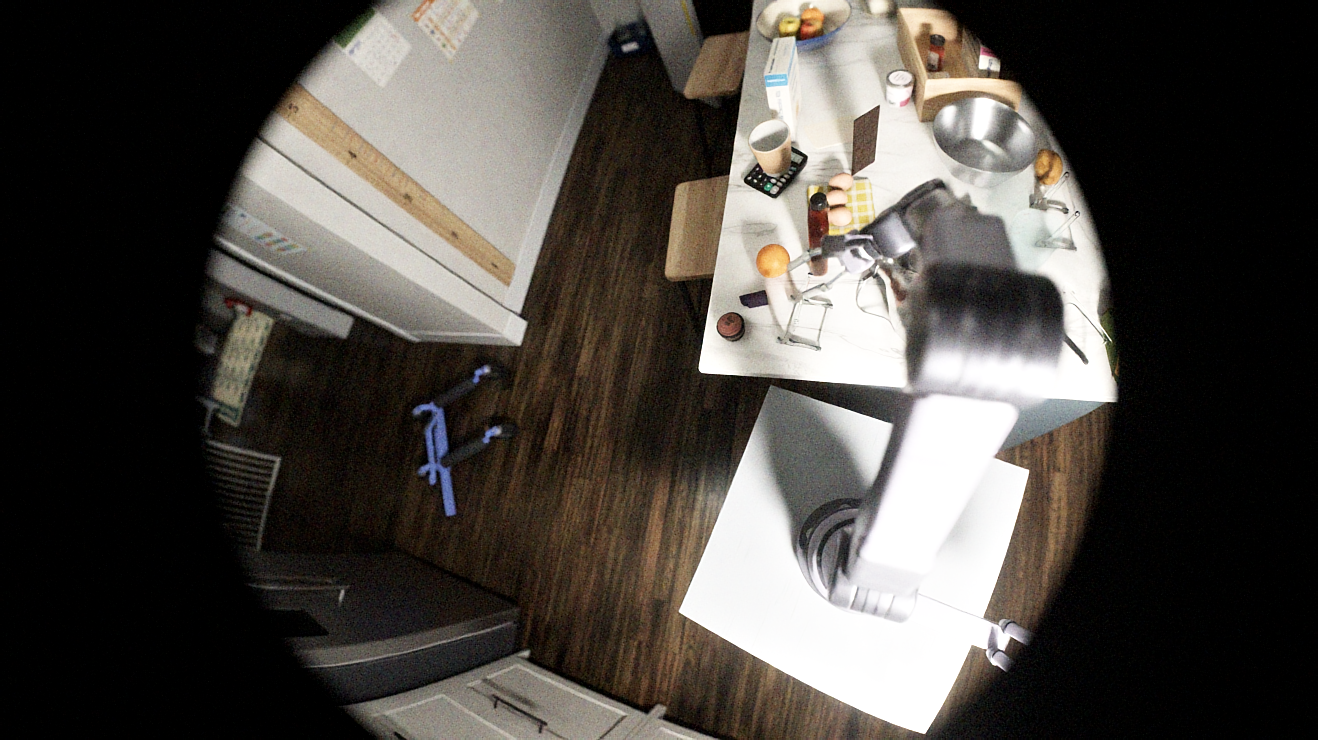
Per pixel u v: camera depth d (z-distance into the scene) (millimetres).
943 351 204
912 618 532
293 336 3681
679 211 1472
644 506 1824
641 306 2189
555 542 1925
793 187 1013
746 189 1065
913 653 654
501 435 2126
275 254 1722
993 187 819
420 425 2531
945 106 805
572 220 2615
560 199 2731
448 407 2484
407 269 1732
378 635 1163
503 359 2438
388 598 1479
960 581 665
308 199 1310
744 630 775
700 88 1661
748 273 981
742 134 1135
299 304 2851
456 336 2503
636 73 2927
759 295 930
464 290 2037
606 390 2097
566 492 1991
